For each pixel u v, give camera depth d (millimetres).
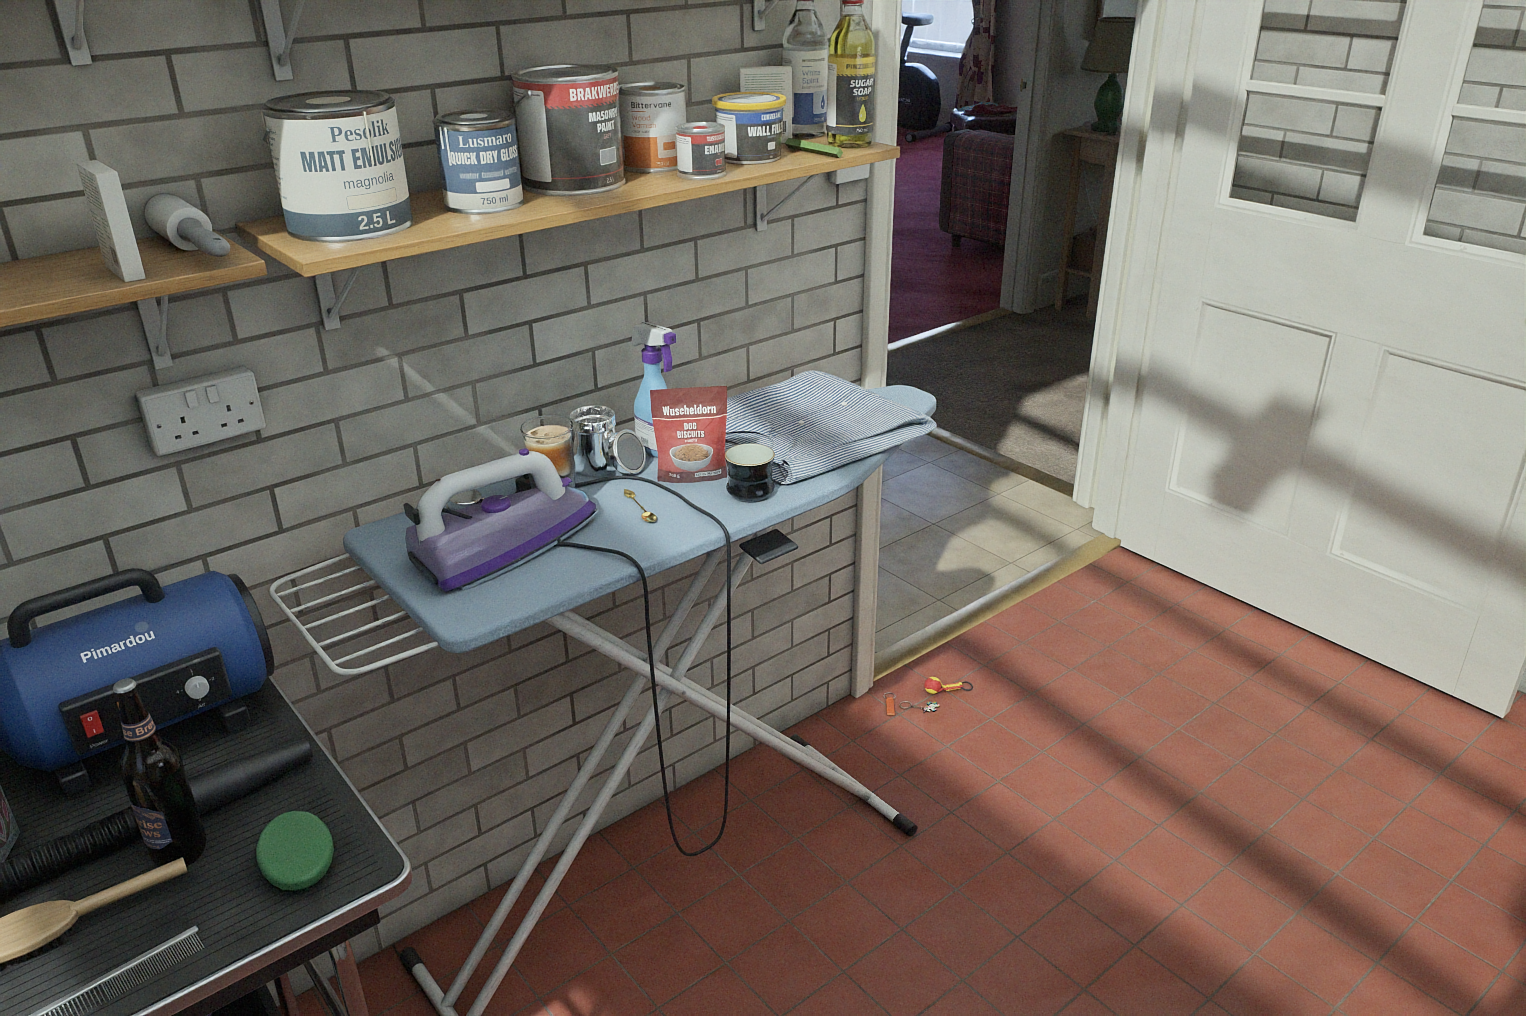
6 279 1323
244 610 1472
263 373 1634
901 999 2053
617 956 2144
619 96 1737
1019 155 5020
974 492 3749
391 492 1831
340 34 1537
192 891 1271
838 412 2064
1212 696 2800
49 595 1366
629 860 2354
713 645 2444
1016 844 2379
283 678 1828
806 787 2537
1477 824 2411
